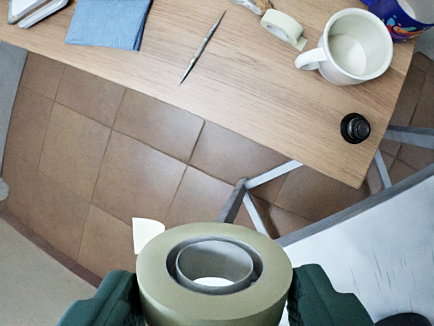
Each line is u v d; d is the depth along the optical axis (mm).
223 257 115
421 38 716
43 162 1446
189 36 402
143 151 1308
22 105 1428
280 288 88
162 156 1293
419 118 1034
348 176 388
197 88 412
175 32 405
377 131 369
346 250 370
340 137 382
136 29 405
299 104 387
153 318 86
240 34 388
